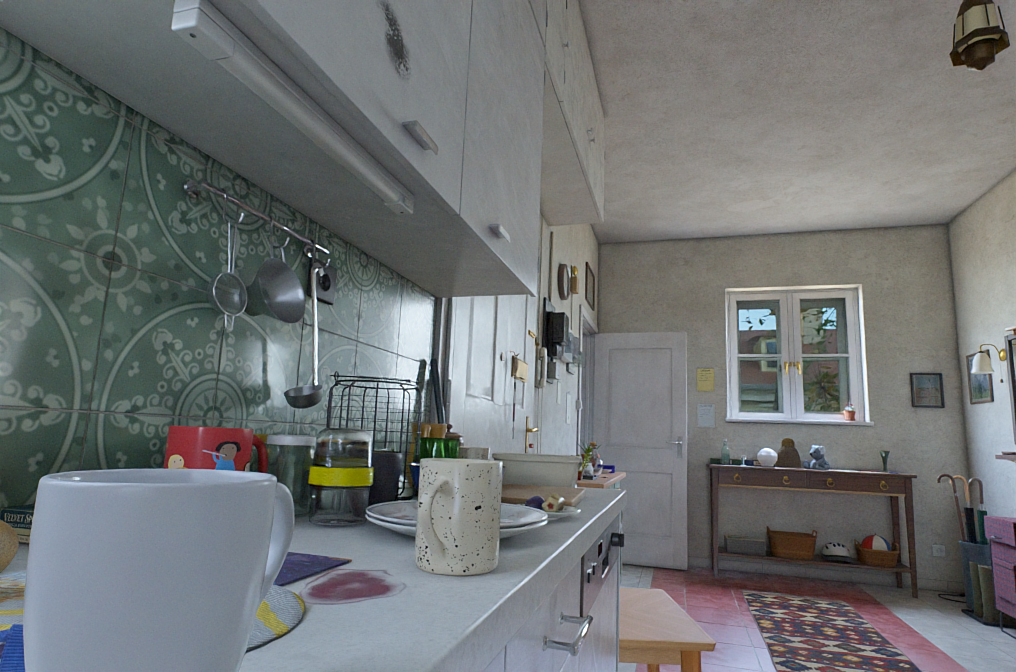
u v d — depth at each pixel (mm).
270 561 284
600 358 5063
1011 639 3172
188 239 846
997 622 3437
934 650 2936
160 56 646
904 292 4601
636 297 5235
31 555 193
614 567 1380
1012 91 2901
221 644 207
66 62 663
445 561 492
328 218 1124
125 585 186
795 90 2967
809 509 4561
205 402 877
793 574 4516
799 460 4448
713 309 5019
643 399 4890
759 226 4819
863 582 4371
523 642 557
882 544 4159
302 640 325
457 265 1403
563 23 2061
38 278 646
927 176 3822
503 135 1330
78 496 188
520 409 2551
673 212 4610
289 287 977
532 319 2766
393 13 806
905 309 4580
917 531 4326
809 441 4636
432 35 939
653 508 4726
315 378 1054
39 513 194
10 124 618
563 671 754
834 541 4476
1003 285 3817
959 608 3770
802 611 3525
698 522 4787
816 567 4484
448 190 1005
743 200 4325
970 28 1608
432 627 357
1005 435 3806
